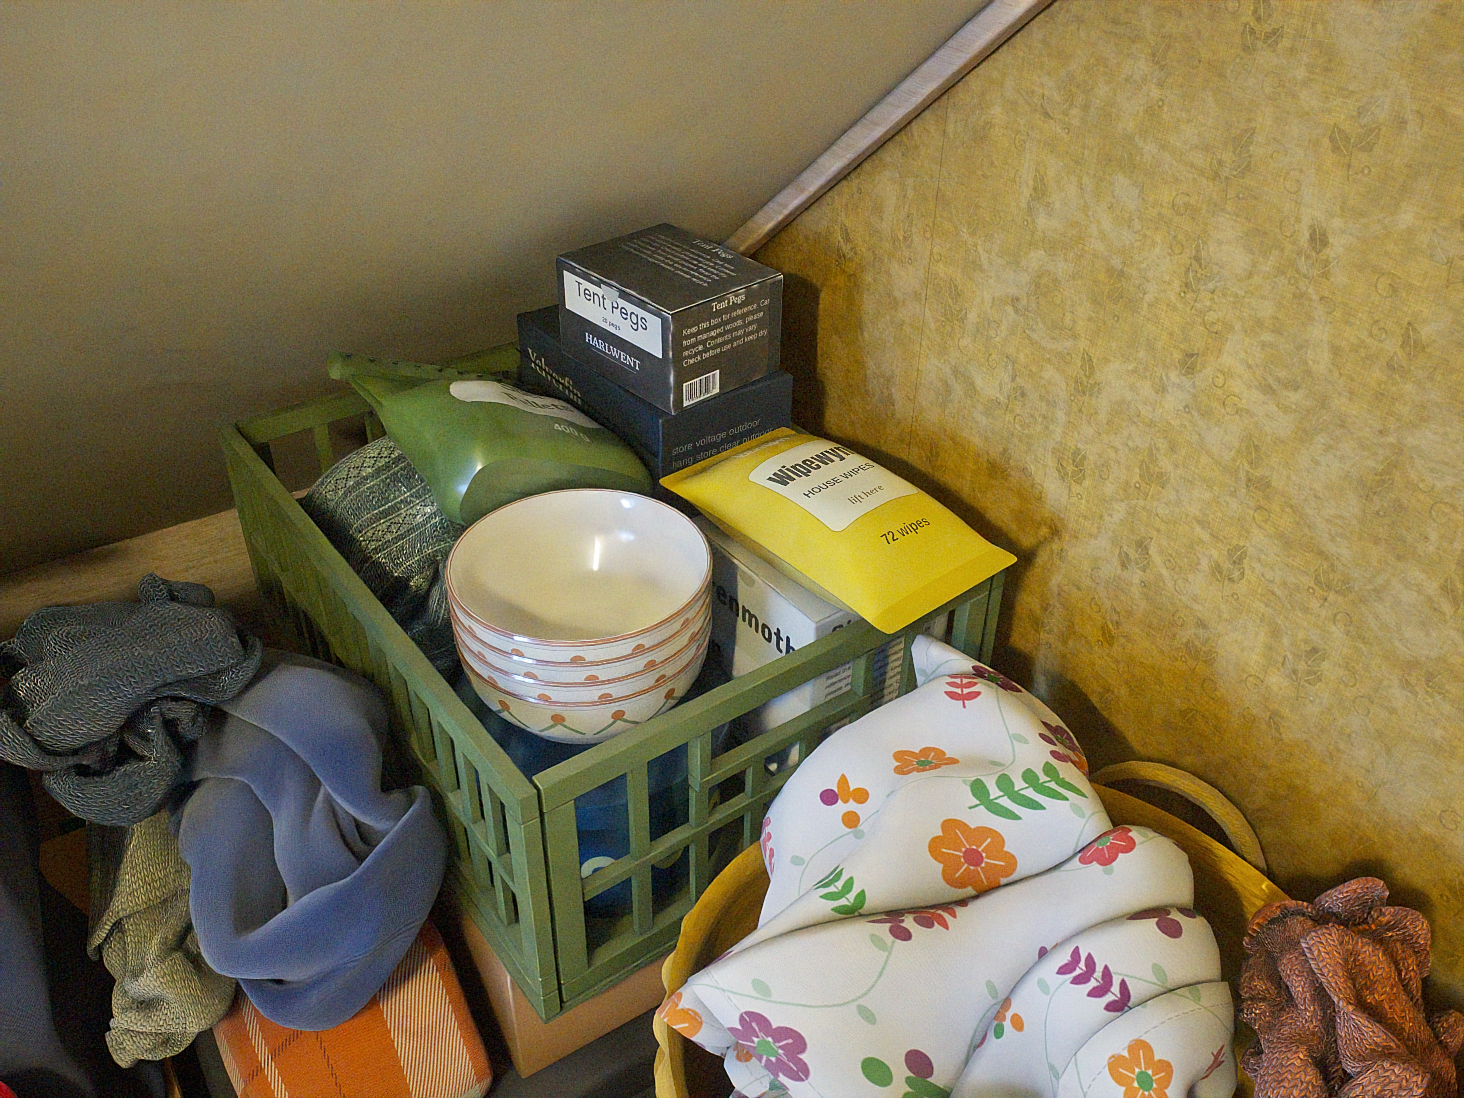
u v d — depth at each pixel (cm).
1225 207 56.0
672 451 72.7
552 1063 74.0
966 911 50.0
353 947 60.3
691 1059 61.4
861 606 61.4
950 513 65.8
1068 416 68.4
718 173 74.1
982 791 51.6
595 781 56.3
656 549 68.2
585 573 69.2
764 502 65.9
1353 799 59.9
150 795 60.4
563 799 55.5
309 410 81.4
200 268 60.0
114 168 47.1
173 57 41.0
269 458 81.3
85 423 78.7
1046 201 65.0
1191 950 47.4
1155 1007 44.8
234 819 62.2
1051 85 62.4
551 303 90.5
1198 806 69.0
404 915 61.4
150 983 60.8
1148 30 56.6
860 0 56.4
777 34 56.8
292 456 111.6
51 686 61.9
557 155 62.0
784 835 54.1
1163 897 48.6
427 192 60.7
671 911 66.1
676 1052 53.7
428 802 63.1
